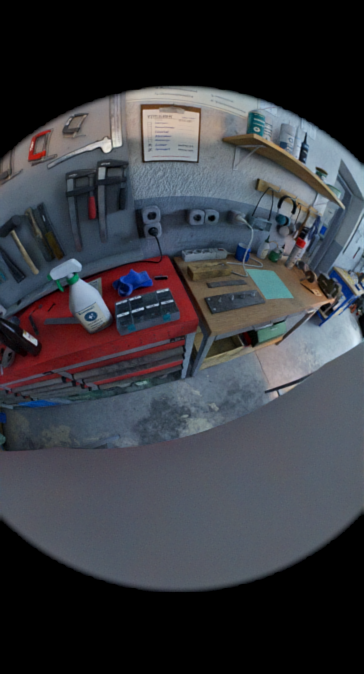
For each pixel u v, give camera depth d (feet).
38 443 2.708
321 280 2.124
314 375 1.570
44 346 1.383
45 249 1.142
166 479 0.494
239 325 1.649
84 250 1.555
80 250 1.482
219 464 0.536
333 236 2.521
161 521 0.184
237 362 4.485
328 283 1.955
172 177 1.075
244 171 0.982
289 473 0.233
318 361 4.418
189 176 1.090
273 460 0.364
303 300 1.930
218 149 0.674
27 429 2.849
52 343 1.407
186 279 1.985
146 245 1.972
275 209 1.592
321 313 5.085
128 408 3.779
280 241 2.330
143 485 0.444
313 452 0.251
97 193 0.937
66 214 0.977
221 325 1.620
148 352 1.934
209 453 0.739
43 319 1.592
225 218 1.791
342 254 2.733
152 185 1.132
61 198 0.751
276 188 1.137
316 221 1.563
